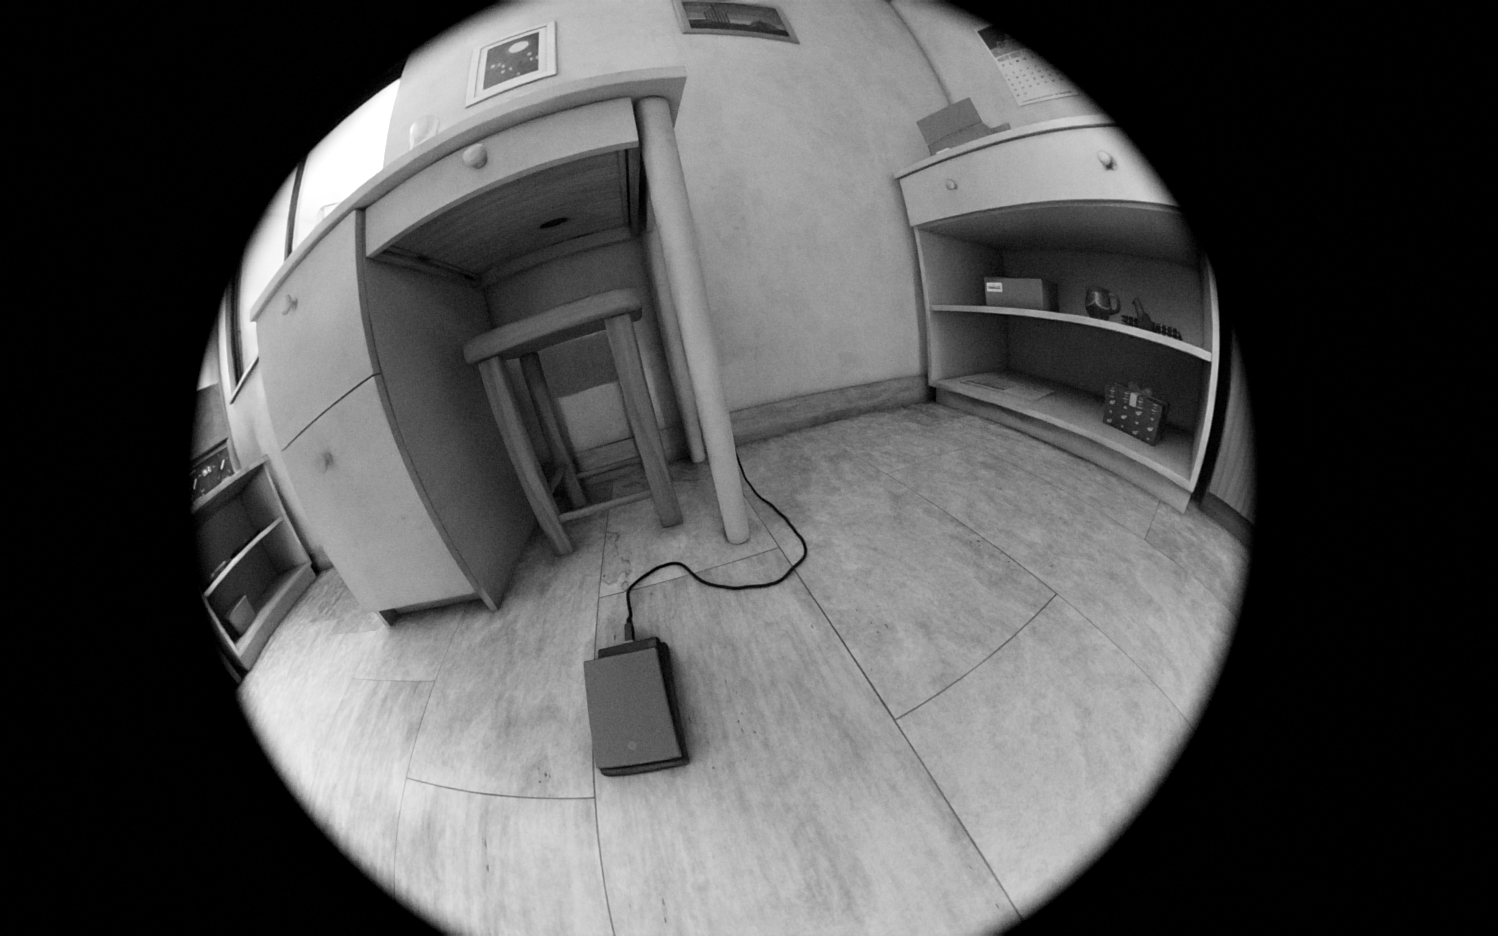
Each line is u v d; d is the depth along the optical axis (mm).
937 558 413
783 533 551
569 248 604
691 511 673
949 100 515
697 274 365
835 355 941
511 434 488
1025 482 506
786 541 530
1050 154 200
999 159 334
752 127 581
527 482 527
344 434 270
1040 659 219
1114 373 548
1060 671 193
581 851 148
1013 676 220
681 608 437
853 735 235
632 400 521
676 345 760
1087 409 560
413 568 380
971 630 293
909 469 656
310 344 191
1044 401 661
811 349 916
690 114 532
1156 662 104
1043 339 820
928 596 360
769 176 668
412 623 440
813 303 859
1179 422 309
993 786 134
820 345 917
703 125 558
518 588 523
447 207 226
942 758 183
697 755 246
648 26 292
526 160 228
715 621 406
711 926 85
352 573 343
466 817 149
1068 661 196
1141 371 428
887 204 753
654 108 237
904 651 303
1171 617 122
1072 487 440
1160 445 305
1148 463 296
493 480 585
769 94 522
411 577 385
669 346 759
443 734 242
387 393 294
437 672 338
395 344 305
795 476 727
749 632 381
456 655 374
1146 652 126
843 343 930
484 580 461
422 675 328
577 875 123
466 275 495
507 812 171
